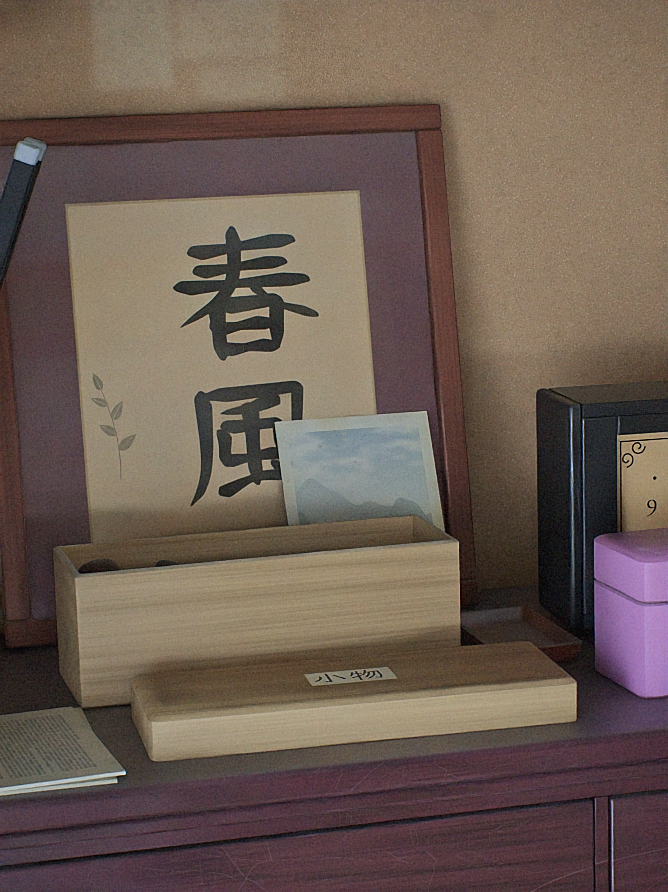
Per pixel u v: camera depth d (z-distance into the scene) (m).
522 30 1.858
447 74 1.848
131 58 1.782
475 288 1.886
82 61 1.773
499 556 1.932
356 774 1.454
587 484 1.701
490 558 1.931
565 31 1.867
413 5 1.831
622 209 1.906
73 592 1.576
